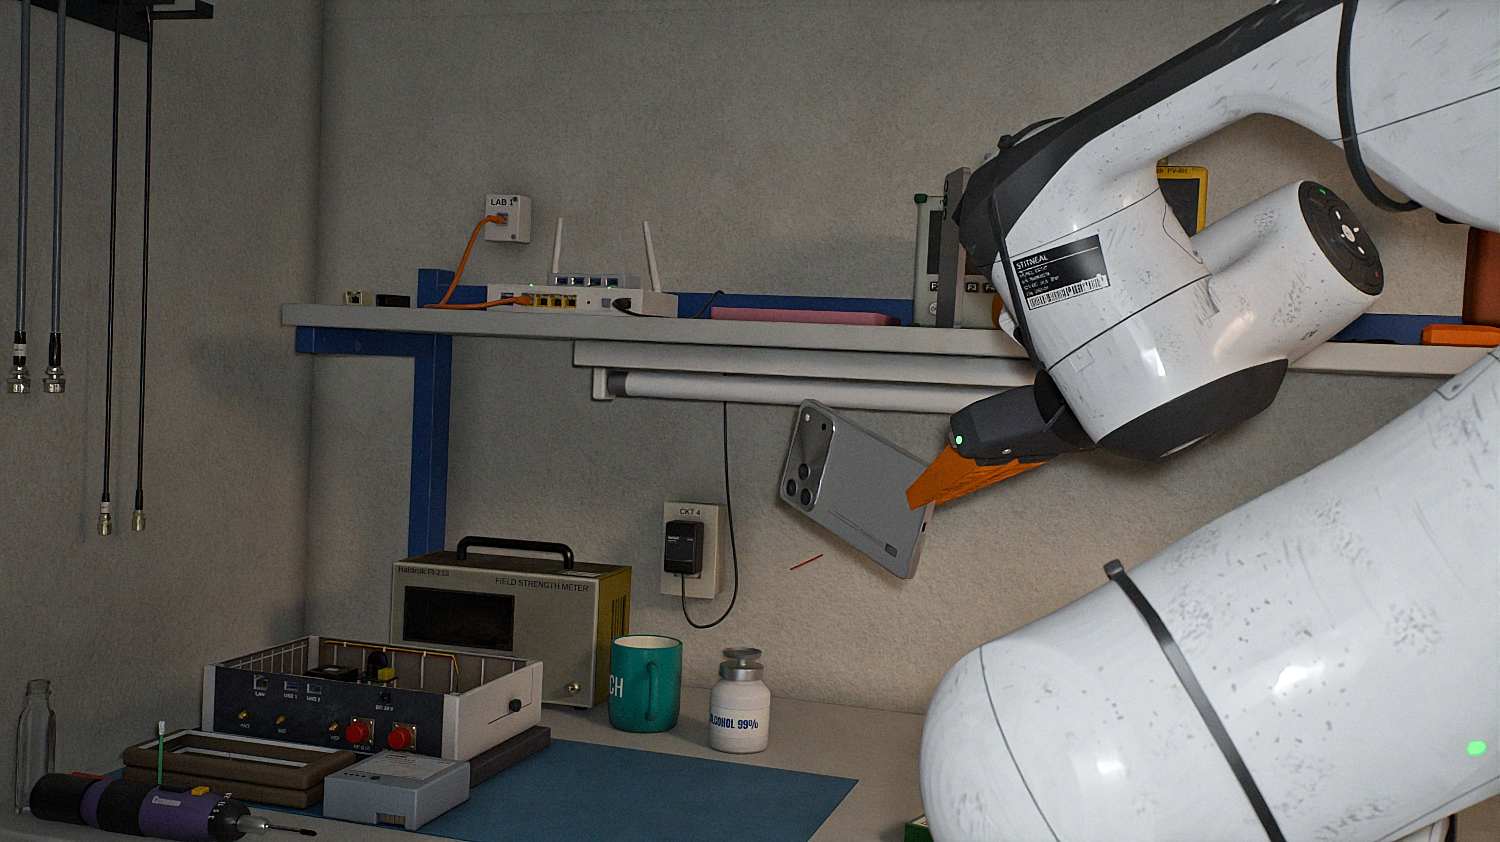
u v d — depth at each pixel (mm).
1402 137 548
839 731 1625
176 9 1677
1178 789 409
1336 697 407
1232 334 692
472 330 1525
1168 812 408
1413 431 420
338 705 1381
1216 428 700
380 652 1567
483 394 1893
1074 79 1652
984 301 1539
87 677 1603
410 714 1358
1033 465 965
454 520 1911
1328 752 408
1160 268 694
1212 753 411
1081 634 439
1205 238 761
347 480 1959
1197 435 701
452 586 1676
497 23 1871
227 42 1765
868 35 1723
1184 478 1627
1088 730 415
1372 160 567
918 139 1708
